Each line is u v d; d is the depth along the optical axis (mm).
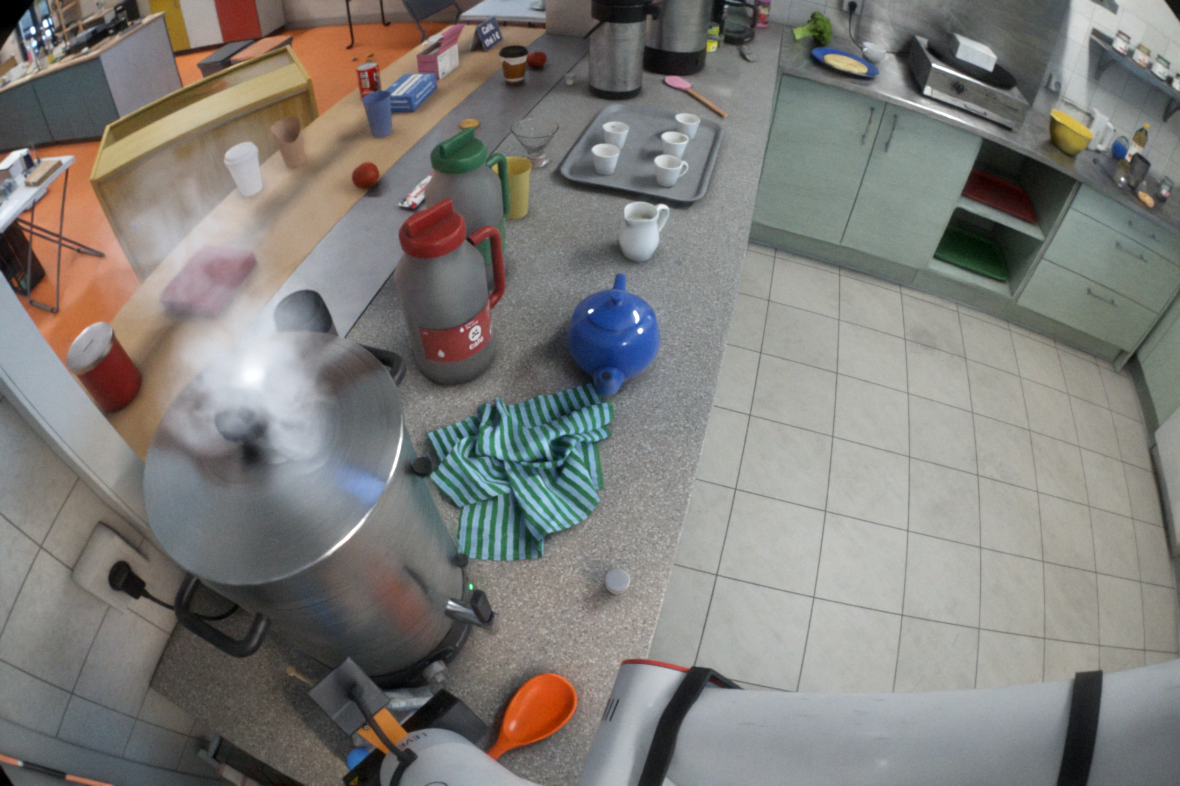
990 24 1821
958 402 2139
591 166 1335
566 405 932
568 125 1466
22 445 403
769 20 2229
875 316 2397
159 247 1852
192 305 1017
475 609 550
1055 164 1705
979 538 1787
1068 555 1731
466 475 813
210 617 654
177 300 1018
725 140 1454
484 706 664
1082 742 180
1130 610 1572
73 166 3397
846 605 1661
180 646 661
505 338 1011
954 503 1870
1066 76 1830
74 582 489
